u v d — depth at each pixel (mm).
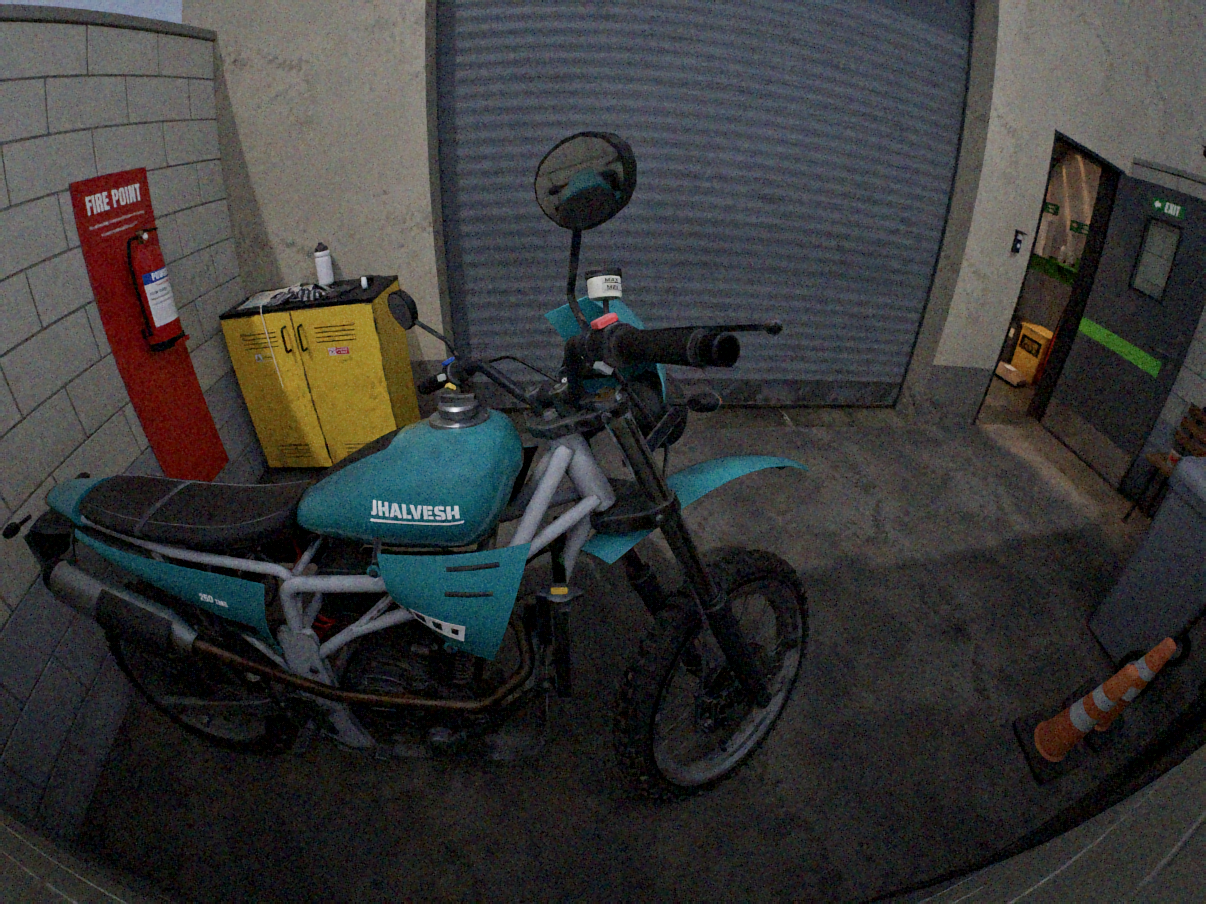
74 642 865
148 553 713
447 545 698
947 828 906
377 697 733
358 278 2030
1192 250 1415
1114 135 1660
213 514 719
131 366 1231
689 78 1858
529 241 2260
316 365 1882
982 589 1669
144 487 753
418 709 742
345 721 839
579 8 1636
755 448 2542
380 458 686
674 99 1919
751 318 2588
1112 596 1283
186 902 487
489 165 2028
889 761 1126
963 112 1910
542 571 1798
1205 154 871
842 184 2180
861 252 2399
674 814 1056
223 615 687
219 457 1801
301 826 905
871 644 1502
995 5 1361
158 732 1000
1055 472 2403
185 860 701
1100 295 2227
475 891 849
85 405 1021
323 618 847
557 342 2578
